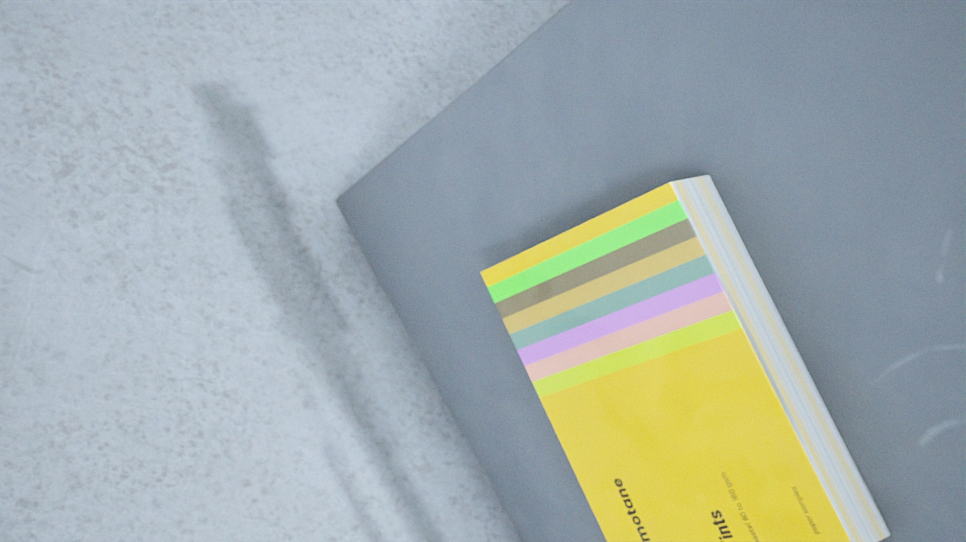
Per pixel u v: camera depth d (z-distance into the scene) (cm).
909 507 45.3
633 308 48.9
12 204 57.2
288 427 58.8
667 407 49.0
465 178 56.6
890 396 44.8
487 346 58.1
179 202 61.4
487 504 62.3
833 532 45.2
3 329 54.4
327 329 62.3
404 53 73.4
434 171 57.8
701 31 46.5
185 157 62.8
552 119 52.3
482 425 59.6
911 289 43.3
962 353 42.6
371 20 73.3
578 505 56.5
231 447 57.0
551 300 51.8
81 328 56.1
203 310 59.4
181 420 56.4
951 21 40.3
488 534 61.5
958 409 43.2
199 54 66.1
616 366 50.2
